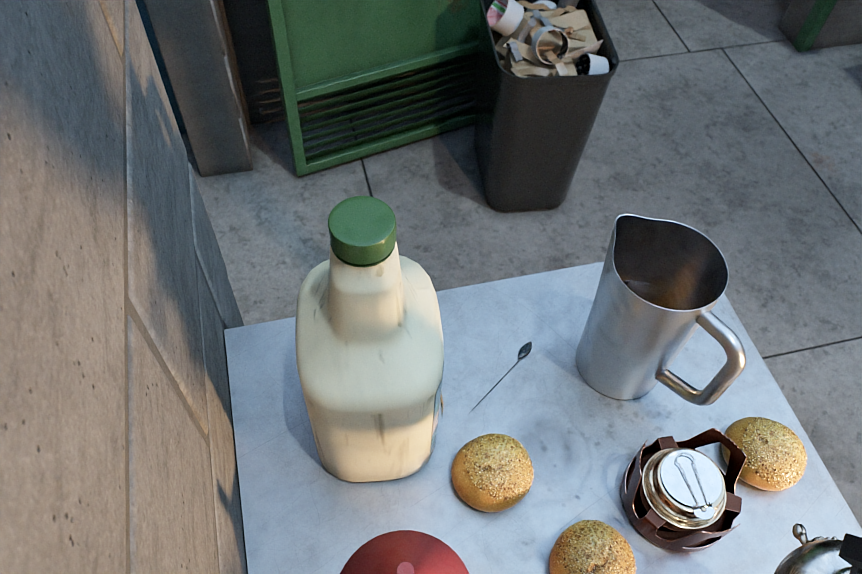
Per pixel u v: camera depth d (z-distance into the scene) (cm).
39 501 22.3
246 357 72.5
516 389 71.6
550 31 173.0
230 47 195.9
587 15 180.8
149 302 42.5
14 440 21.3
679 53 248.5
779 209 207.4
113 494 29.5
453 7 185.8
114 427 31.3
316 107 191.4
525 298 78.1
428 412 56.2
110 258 35.7
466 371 72.6
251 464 66.1
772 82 240.8
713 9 264.0
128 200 42.7
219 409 62.5
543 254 194.4
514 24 171.2
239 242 192.8
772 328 183.3
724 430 69.9
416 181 208.3
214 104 186.2
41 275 26.0
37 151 28.0
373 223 45.5
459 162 213.4
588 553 59.1
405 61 191.7
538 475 66.5
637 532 63.8
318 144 201.3
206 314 65.3
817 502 66.1
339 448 58.5
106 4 45.8
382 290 47.4
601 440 68.8
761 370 73.9
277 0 160.2
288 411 69.3
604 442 68.7
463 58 218.1
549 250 195.3
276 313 180.2
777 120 229.9
